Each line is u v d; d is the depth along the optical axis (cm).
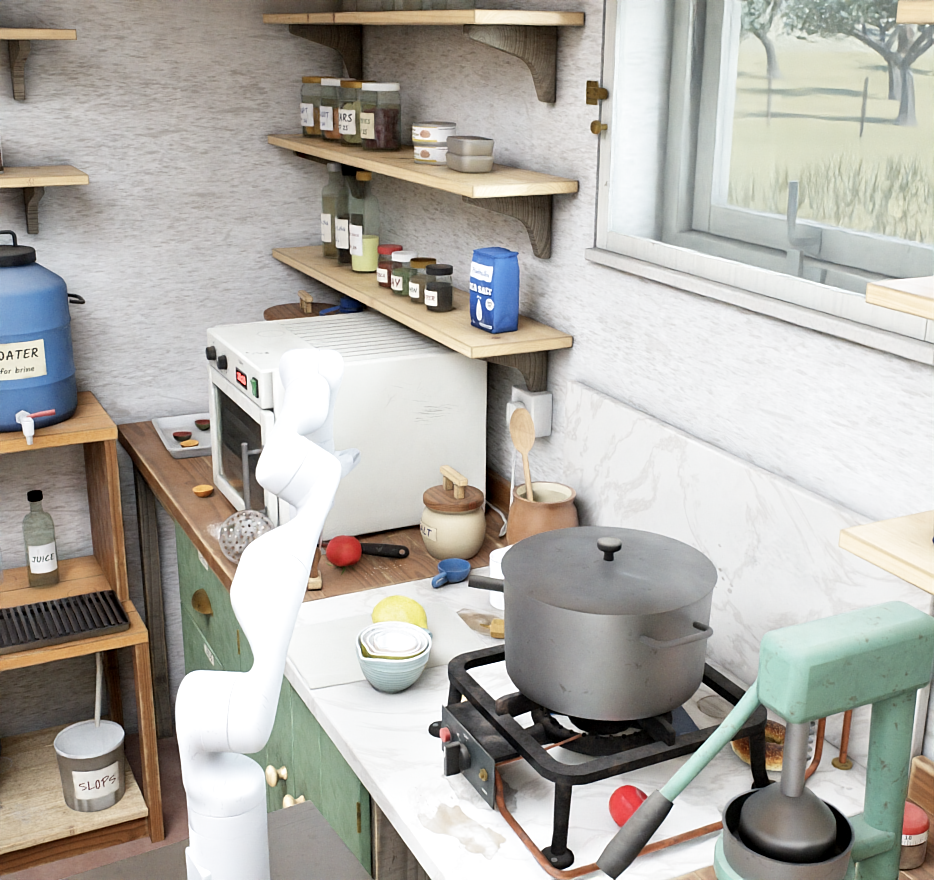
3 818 282.9
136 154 291.6
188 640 268.5
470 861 147.2
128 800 290.1
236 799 143.2
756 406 181.2
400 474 238.9
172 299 305.3
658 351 201.8
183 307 307.1
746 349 181.5
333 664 192.0
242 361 231.2
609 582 153.0
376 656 179.6
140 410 309.5
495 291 221.9
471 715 160.2
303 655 194.4
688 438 193.9
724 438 189.1
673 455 197.6
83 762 280.2
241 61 296.5
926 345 149.4
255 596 152.6
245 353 233.0
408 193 282.5
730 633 190.3
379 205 298.8
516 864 146.8
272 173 307.7
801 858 113.3
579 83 212.3
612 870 115.1
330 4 302.4
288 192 311.0
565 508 217.8
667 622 148.6
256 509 242.1
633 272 201.7
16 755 307.4
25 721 319.0
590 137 211.5
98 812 285.5
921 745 159.5
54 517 307.3
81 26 278.3
